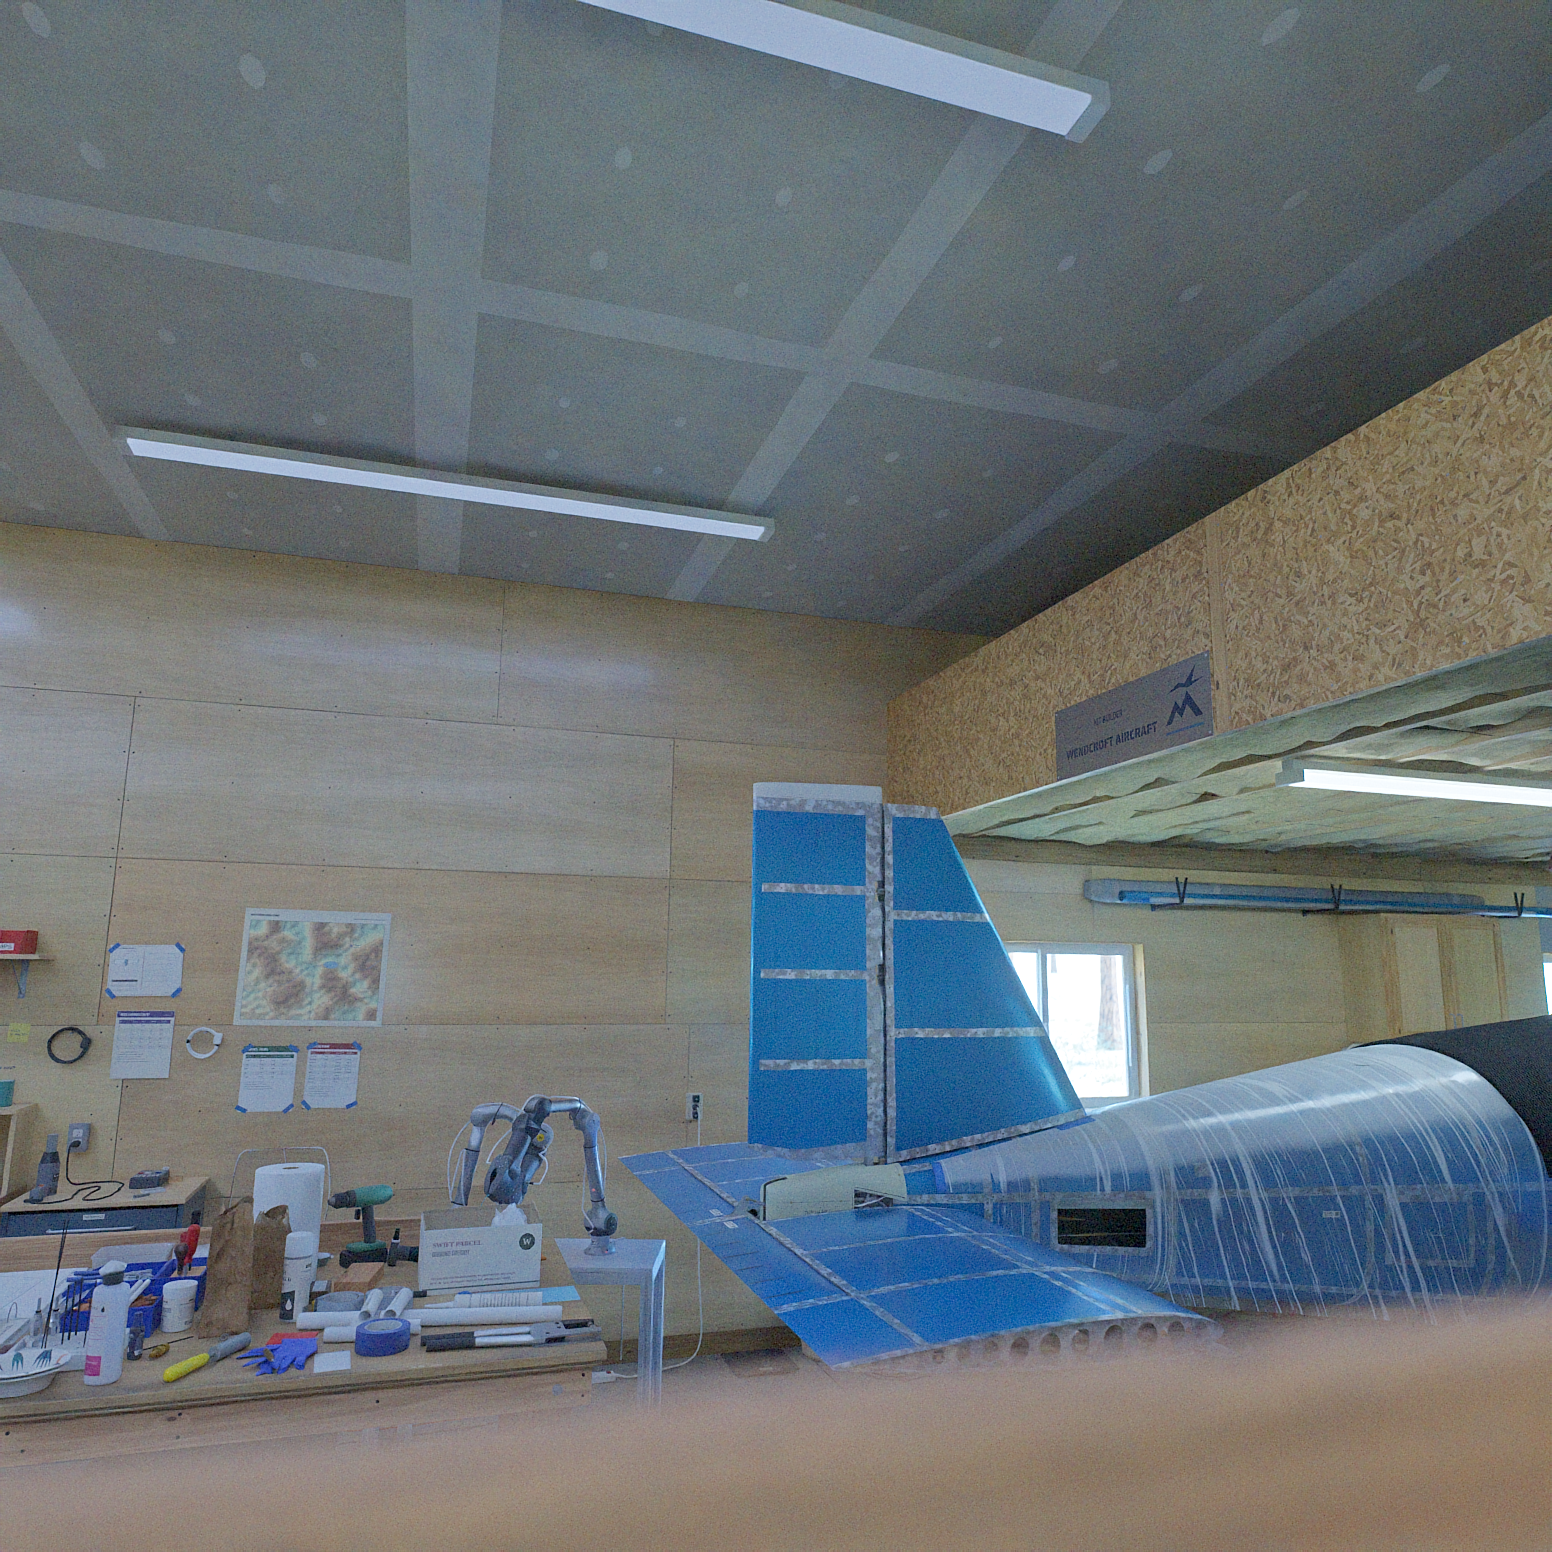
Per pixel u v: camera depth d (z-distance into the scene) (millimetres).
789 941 3363
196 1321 2703
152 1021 4672
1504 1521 154
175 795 4844
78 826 4708
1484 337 3310
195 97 2455
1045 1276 2490
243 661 5019
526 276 3073
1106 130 2520
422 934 5069
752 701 5754
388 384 3648
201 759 4900
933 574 5311
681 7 2098
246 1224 2650
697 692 5668
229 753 4939
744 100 2446
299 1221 3020
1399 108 2447
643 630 5632
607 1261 3650
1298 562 3135
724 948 5494
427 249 2961
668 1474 121
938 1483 130
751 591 5576
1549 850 6596
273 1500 111
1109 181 2681
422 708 5230
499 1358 2470
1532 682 2808
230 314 3268
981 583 5425
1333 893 6393
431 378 3605
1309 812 5033
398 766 5155
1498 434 2555
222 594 5038
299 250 2972
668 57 2333
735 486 4379
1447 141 2541
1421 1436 152
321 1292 2865
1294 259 2962
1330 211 2776
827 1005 3358
